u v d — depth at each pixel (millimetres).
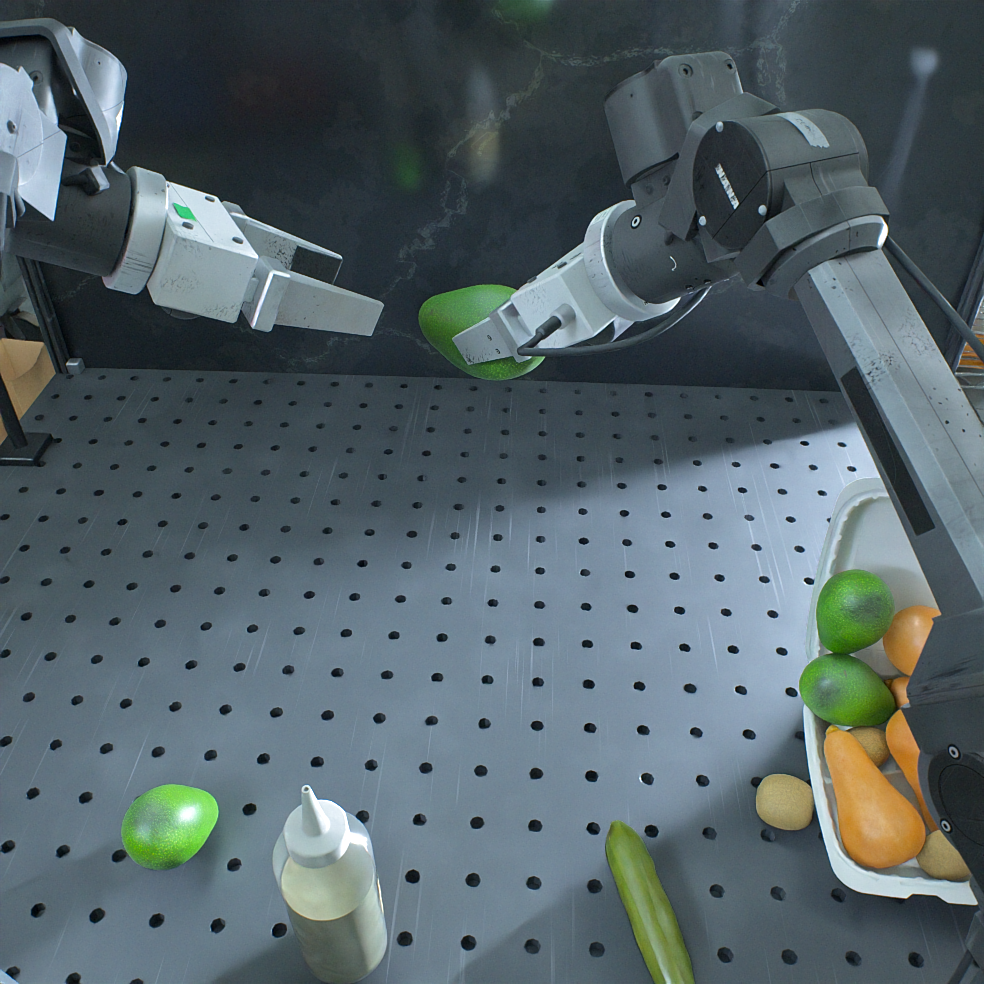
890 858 702
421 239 1188
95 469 1157
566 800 796
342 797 798
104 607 972
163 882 734
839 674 779
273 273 470
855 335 361
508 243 1185
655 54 1024
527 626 955
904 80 1023
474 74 1050
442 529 1071
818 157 374
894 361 356
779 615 967
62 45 415
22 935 697
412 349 1297
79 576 1008
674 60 424
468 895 729
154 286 461
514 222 1166
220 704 875
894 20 983
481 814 786
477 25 1015
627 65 1033
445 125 1090
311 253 572
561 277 487
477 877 746
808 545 1051
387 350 1301
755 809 789
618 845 721
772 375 1291
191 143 1120
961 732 329
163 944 695
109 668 907
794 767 821
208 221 486
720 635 945
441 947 696
